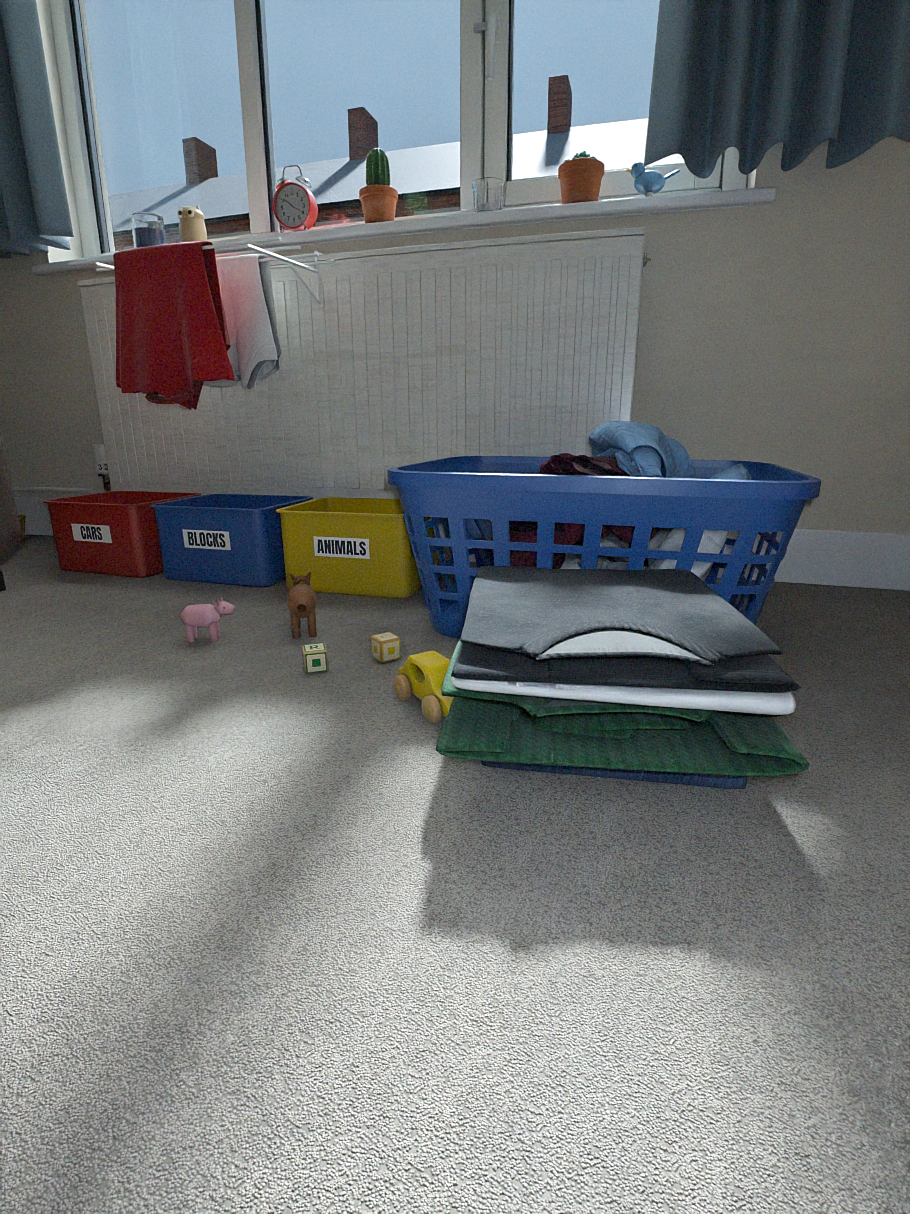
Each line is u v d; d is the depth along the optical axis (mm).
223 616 1100
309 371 1398
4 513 1212
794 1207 261
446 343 1291
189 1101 308
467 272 1239
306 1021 353
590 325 1200
